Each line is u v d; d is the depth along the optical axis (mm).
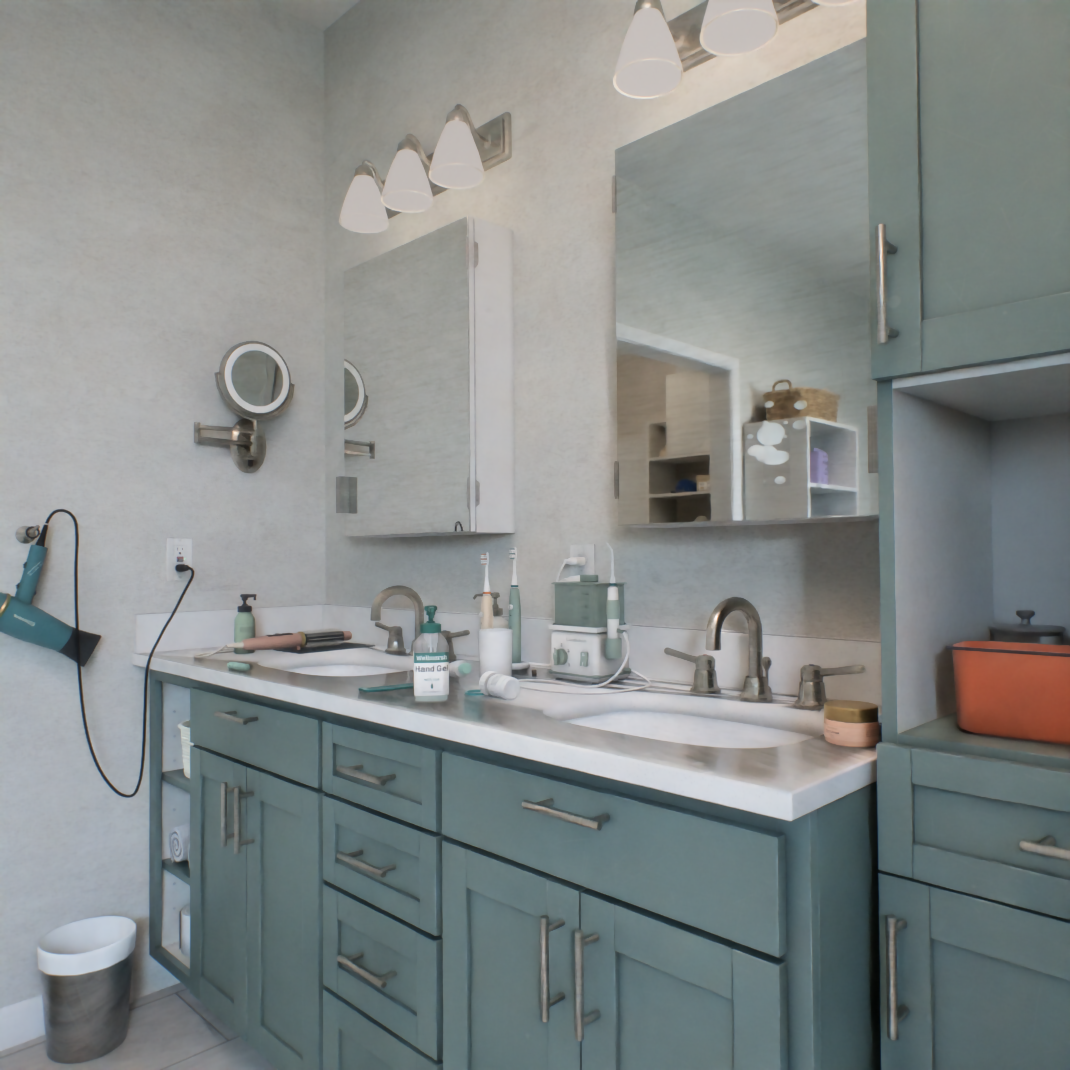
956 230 914
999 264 883
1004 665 937
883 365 961
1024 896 855
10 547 1955
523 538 1933
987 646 1025
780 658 1449
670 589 1639
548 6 1889
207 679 1823
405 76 2271
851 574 1382
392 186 2007
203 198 2295
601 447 1768
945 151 922
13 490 1961
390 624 2265
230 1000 1788
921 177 940
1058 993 840
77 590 1967
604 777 1081
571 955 1092
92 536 2081
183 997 2138
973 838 897
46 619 1924
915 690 1007
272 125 2445
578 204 1819
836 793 921
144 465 2172
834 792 918
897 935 945
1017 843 867
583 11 1813
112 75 2133
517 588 1797
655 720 1455
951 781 906
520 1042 1169
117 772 2112
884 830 956
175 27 2249
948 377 930
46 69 2026
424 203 2107
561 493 1849
